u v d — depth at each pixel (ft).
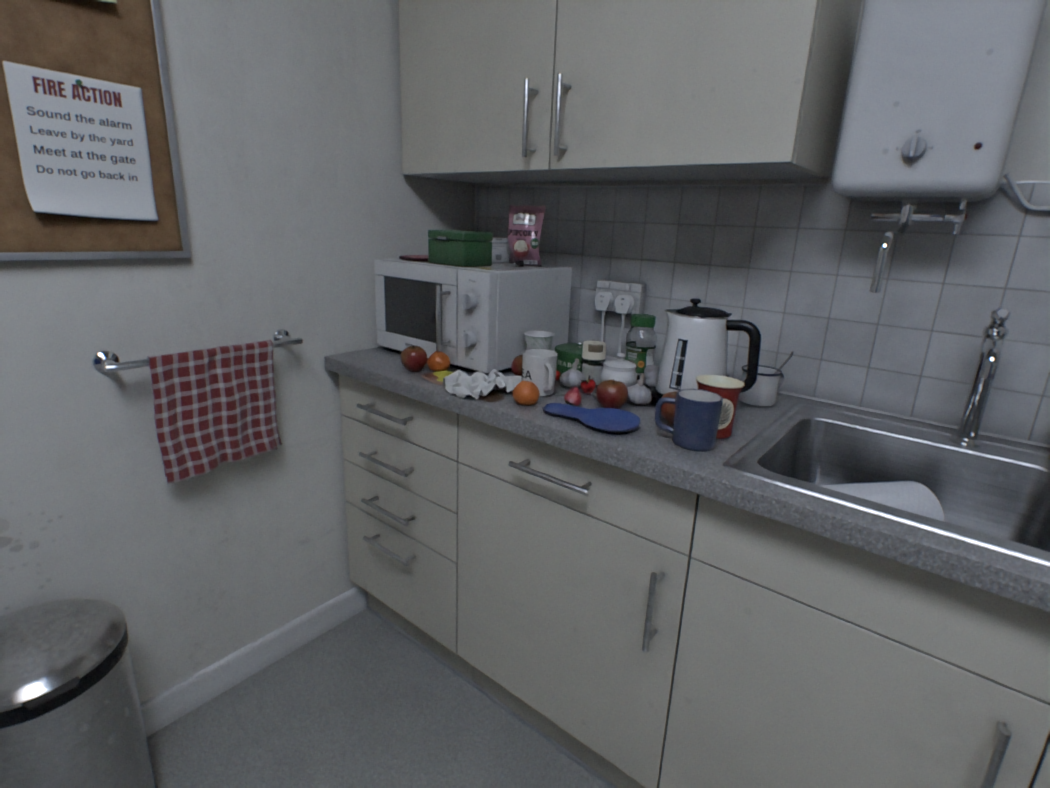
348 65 4.866
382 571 5.525
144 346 4.091
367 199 5.282
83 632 3.483
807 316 4.371
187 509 4.570
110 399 3.993
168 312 4.168
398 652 5.660
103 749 3.480
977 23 2.961
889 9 3.178
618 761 3.995
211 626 4.938
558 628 4.119
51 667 3.230
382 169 5.342
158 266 4.057
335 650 5.652
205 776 4.341
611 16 3.818
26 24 3.239
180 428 4.167
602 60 3.919
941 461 3.577
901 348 4.021
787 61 3.213
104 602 3.823
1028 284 3.530
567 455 3.748
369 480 5.355
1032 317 3.548
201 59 4.002
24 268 3.492
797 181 4.264
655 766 3.786
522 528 4.156
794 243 4.330
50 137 3.412
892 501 3.192
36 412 3.683
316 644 5.720
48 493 3.823
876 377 4.155
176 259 4.138
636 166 3.913
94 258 3.693
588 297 5.607
